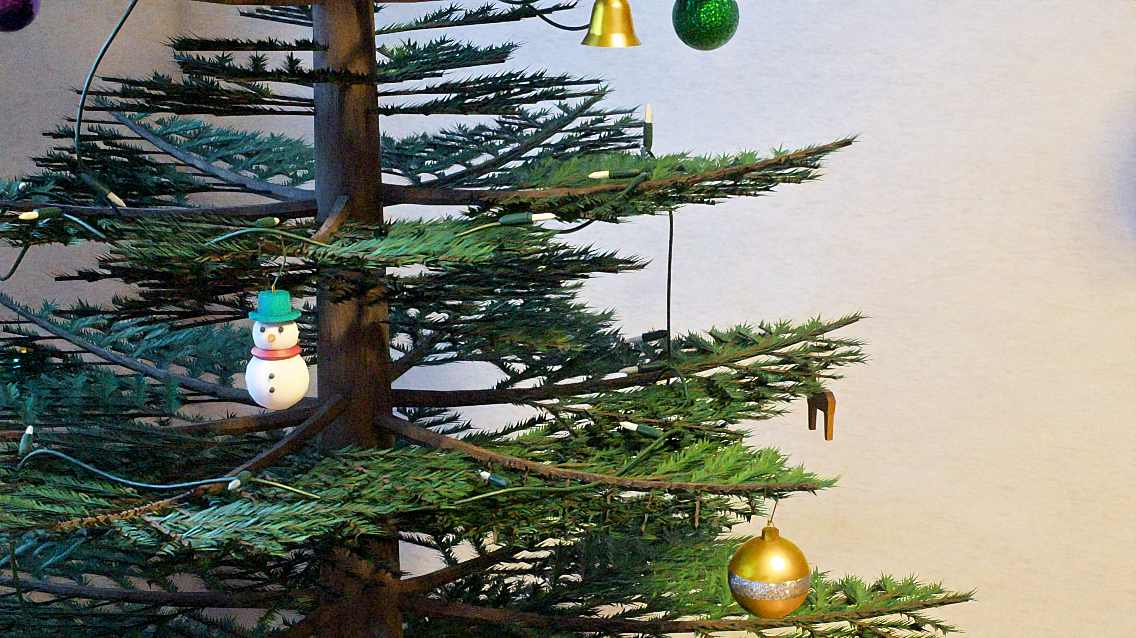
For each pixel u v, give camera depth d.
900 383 2.126
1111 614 2.075
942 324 2.090
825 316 2.149
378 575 1.616
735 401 1.607
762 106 2.129
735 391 1.635
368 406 1.581
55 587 1.689
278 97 1.559
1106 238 1.991
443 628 1.721
